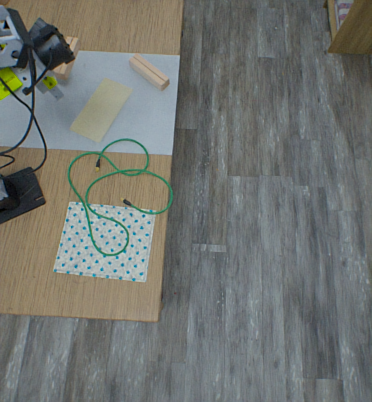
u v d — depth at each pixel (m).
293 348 1.524
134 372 1.485
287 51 2.085
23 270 0.880
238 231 1.702
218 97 1.968
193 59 2.058
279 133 1.892
